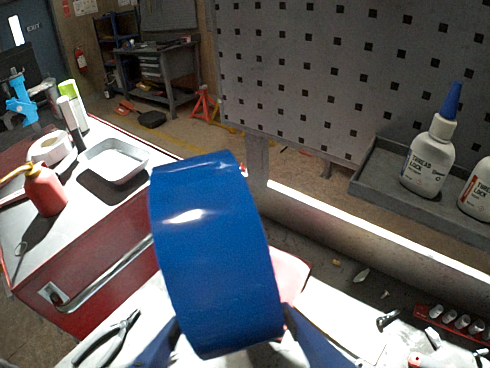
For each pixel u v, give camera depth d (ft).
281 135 1.290
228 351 0.374
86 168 2.170
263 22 0.984
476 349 1.006
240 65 1.191
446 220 0.605
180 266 0.323
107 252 1.764
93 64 12.196
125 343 1.198
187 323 0.319
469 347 1.029
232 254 0.339
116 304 1.999
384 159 0.921
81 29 10.680
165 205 0.361
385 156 0.937
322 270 1.587
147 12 10.215
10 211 1.701
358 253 1.579
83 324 1.711
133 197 1.830
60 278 1.442
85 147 2.342
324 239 1.712
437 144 0.628
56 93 3.037
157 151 2.337
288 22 0.922
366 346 1.157
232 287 0.332
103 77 13.071
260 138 1.483
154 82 11.913
